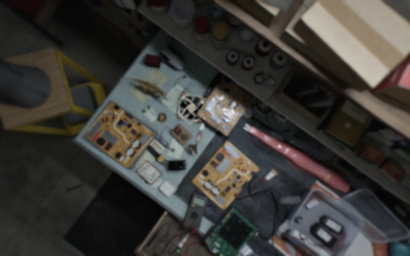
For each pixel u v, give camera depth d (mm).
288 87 975
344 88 669
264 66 1042
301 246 1156
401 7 616
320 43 594
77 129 1908
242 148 1269
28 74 1198
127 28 1612
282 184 1260
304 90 922
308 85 918
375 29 583
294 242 1172
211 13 1033
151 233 1275
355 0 587
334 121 962
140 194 2027
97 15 1953
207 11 1053
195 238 1318
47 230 1995
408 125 665
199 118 1254
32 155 2034
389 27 584
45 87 1284
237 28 1051
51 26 2113
